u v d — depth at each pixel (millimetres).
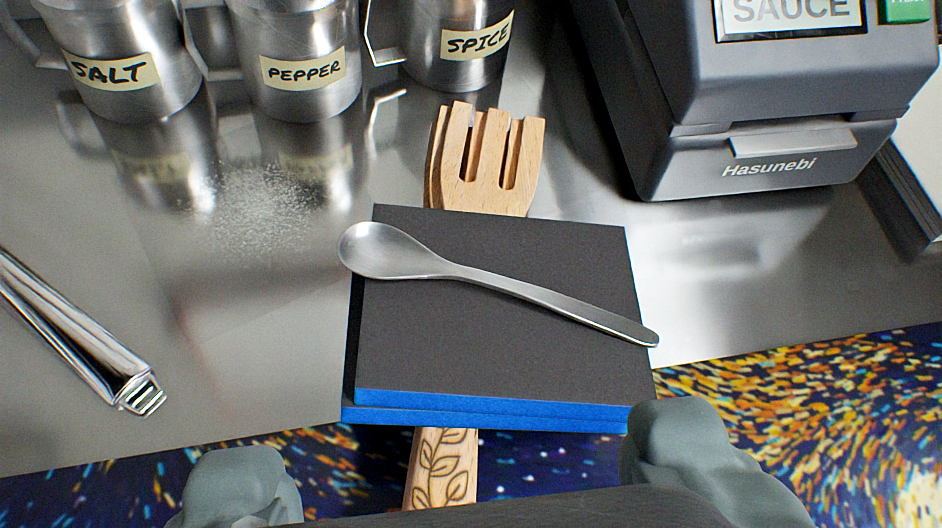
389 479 343
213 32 487
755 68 359
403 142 452
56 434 346
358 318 327
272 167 434
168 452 342
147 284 389
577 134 466
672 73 375
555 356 312
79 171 423
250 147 441
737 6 356
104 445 345
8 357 363
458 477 303
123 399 352
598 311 324
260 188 426
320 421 358
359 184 433
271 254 404
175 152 435
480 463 350
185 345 373
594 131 468
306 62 410
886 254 436
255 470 127
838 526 348
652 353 391
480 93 477
